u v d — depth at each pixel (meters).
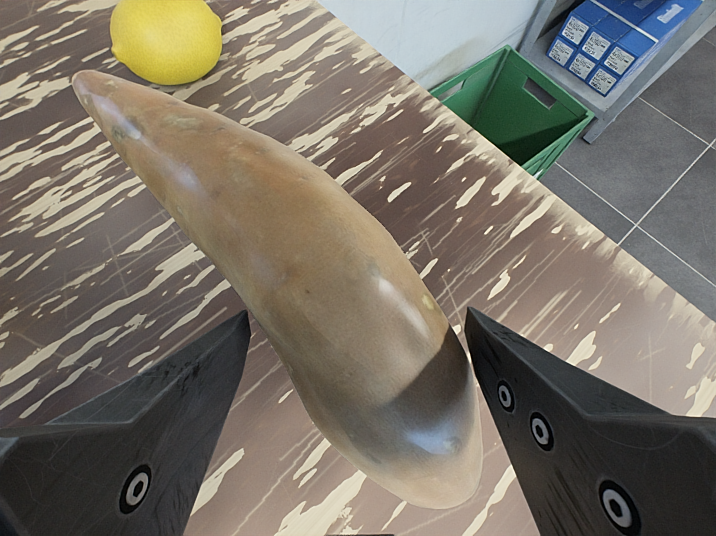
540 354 0.093
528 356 0.092
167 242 0.222
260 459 0.183
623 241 1.206
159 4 0.218
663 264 1.182
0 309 0.203
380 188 0.243
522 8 1.144
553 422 0.080
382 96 0.271
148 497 0.076
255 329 0.205
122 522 0.070
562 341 0.211
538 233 0.236
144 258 0.217
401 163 0.251
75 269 0.213
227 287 0.213
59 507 0.056
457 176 0.249
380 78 0.277
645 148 1.349
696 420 0.059
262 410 0.191
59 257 0.215
